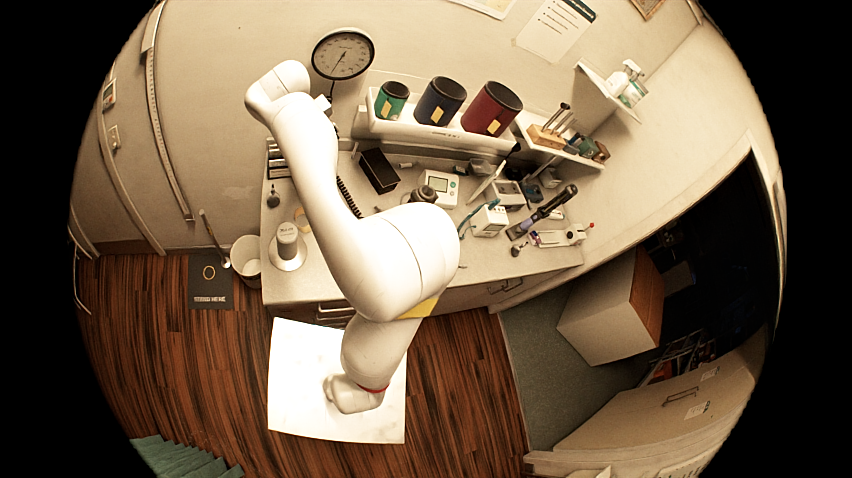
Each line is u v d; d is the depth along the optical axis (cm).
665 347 306.1
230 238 135.6
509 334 203.7
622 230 113.1
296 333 79.4
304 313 97.1
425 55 72.7
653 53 67.7
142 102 40.0
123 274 96.0
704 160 66.9
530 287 166.3
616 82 71.1
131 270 102.1
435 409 158.5
